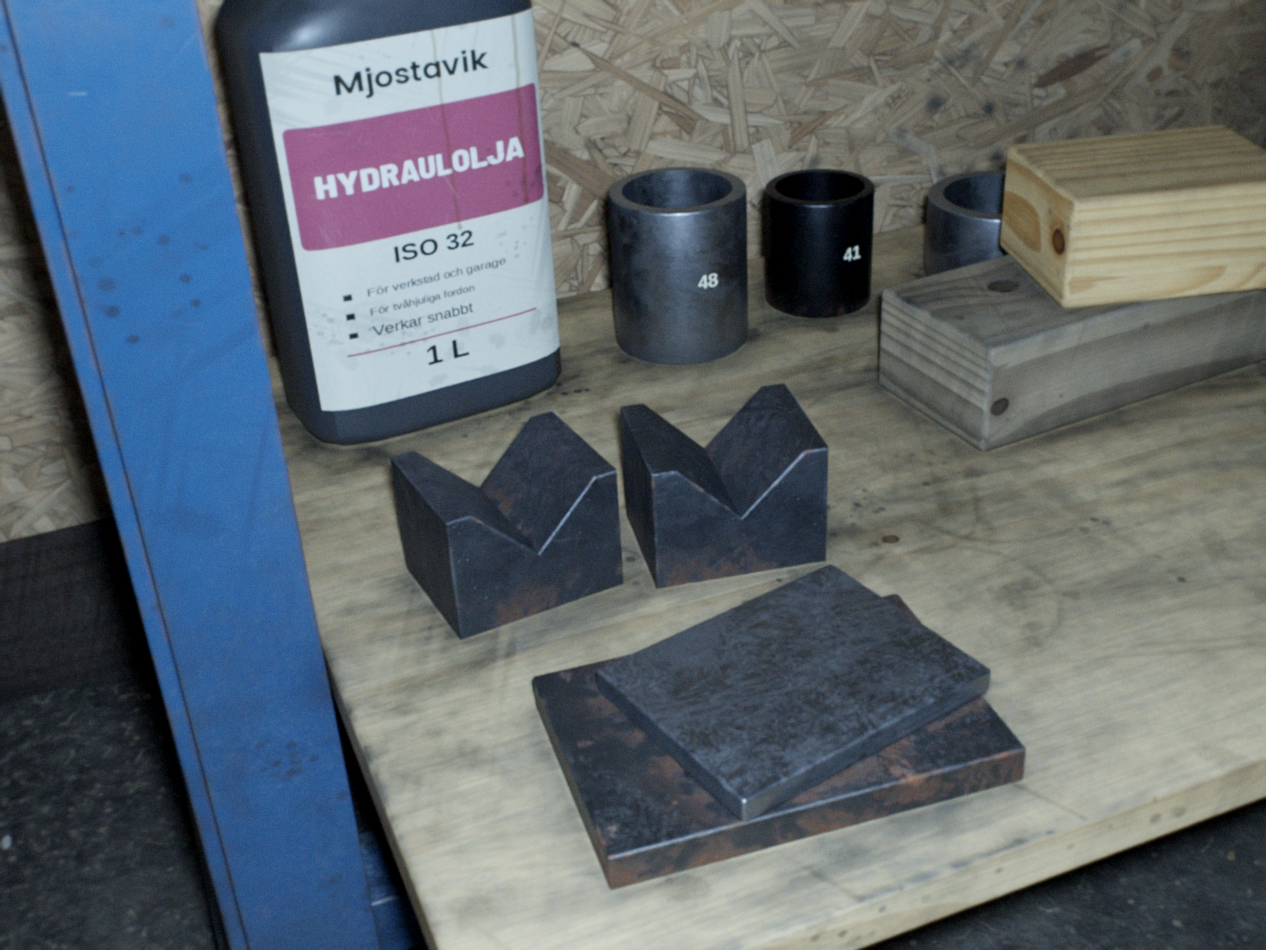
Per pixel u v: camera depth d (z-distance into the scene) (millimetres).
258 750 475
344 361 570
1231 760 412
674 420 600
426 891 383
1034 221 583
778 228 666
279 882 504
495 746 431
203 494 427
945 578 495
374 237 551
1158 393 597
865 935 380
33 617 794
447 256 569
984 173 720
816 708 409
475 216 567
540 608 487
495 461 577
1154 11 895
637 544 521
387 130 535
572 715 423
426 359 584
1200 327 591
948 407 575
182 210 387
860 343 654
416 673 463
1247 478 541
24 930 668
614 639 474
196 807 476
